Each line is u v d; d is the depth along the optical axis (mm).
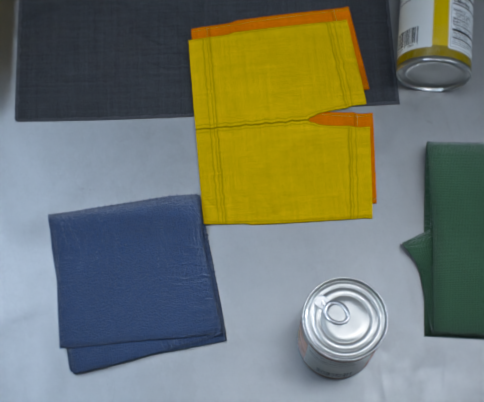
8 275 1087
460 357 1061
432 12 1093
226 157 1121
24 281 1085
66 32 1169
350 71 1149
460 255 1067
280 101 1139
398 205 1109
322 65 1151
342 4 1179
